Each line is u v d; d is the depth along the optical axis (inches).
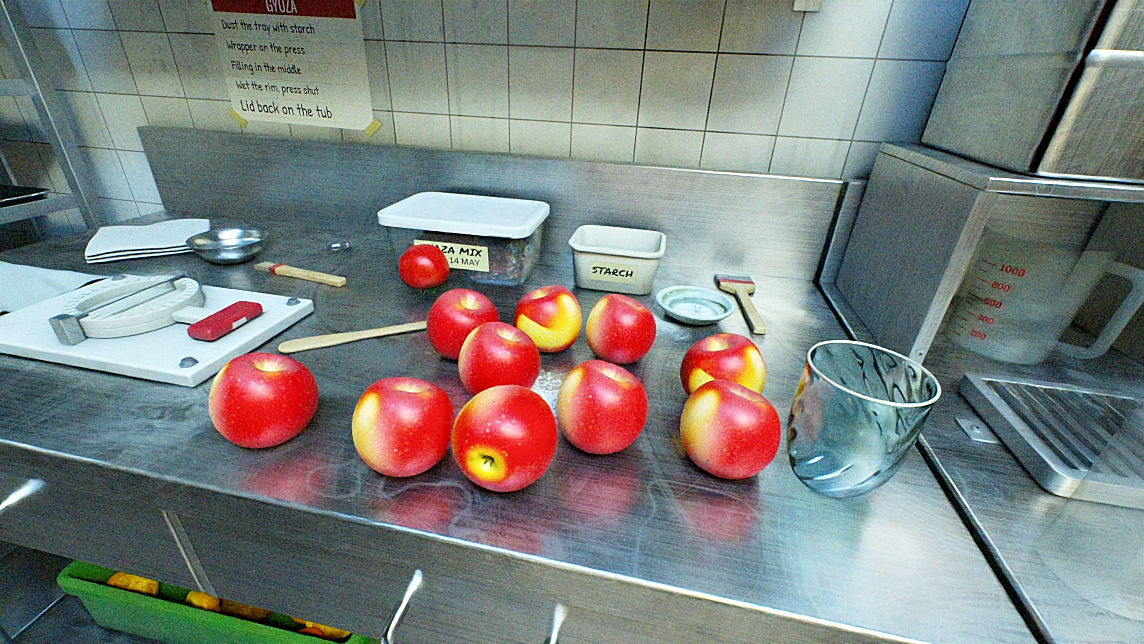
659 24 26.32
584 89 28.54
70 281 24.29
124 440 15.16
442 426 13.72
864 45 24.87
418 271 23.89
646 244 28.83
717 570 11.99
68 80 35.50
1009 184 16.35
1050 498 14.55
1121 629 11.07
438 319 18.73
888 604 11.38
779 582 11.77
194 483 13.79
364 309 23.79
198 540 15.96
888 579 11.96
